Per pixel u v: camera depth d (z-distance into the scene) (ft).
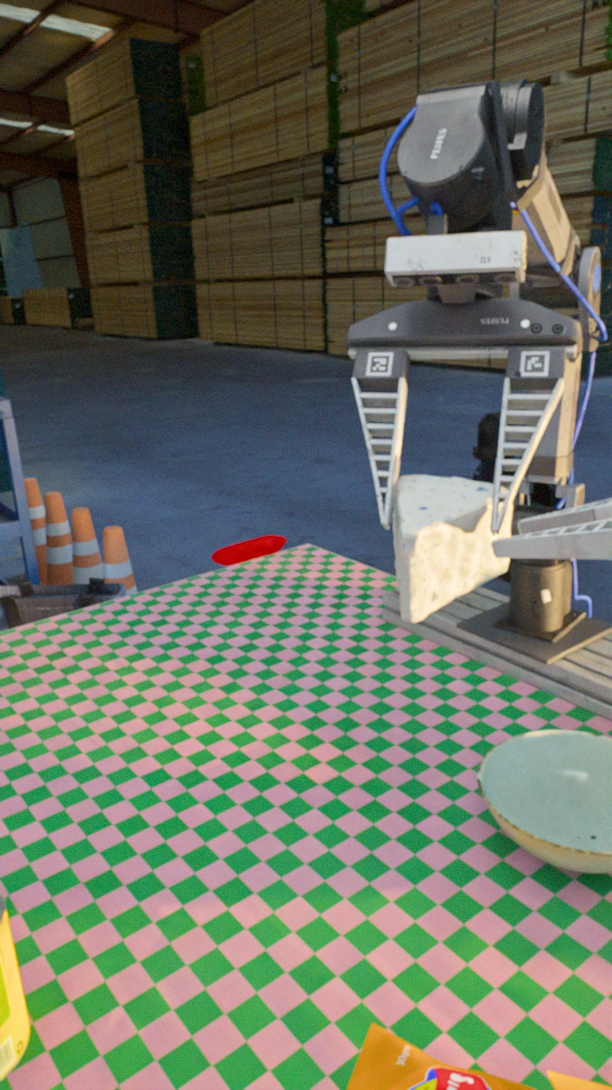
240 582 4.211
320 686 3.111
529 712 2.872
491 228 1.837
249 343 46.738
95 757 2.703
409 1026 1.697
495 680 3.104
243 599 3.986
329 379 31.646
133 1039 1.693
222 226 46.350
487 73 28.577
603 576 10.516
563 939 1.900
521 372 1.778
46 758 2.709
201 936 1.949
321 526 13.088
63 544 9.884
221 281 48.996
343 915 1.996
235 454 18.740
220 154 45.355
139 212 53.419
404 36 31.348
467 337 1.819
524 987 1.778
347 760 2.630
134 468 17.723
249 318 46.097
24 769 2.653
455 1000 1.753
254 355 42.791
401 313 1.880
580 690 2.900
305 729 2.819
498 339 1.804
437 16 29.862
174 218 53.493
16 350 52.497
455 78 29.769
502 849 2.200
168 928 1.977
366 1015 1.726
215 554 8.002
